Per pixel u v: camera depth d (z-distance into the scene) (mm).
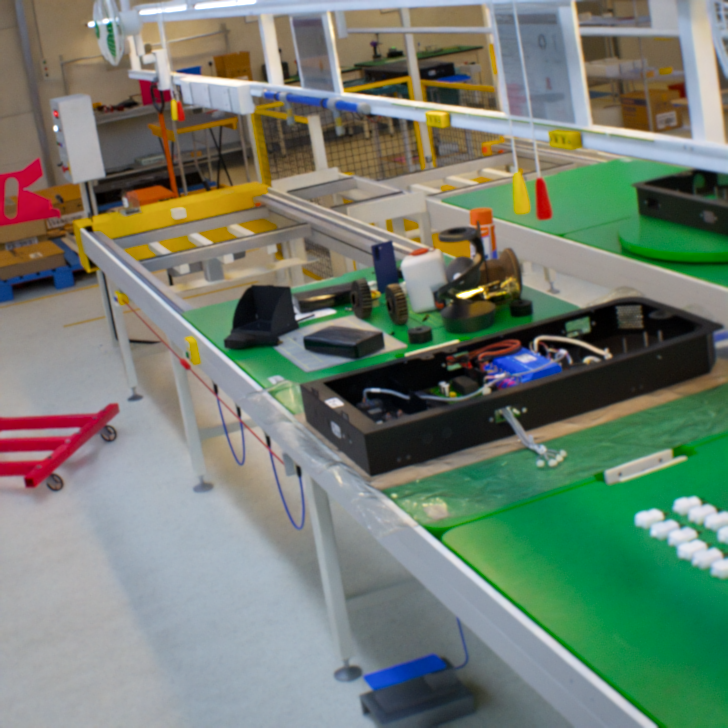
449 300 4068
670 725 1724
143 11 6615
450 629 3729
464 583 2370
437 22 14546
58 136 7340
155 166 13249
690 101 2139
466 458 2871
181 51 13834
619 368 3000
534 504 2573
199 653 3852
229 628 3983
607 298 6728
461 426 2908
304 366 3756
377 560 4278
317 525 3464
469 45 14685
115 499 5215
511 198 5564
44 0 13378
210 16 5005
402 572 4157
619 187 5399
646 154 2272
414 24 14478
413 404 3153
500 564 2347
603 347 3423
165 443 5777
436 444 2897
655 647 1944
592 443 2818
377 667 3593
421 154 8557
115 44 5699
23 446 5692
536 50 2607
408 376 3352
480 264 3761
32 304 8965
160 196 9723
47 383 7012
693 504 2380
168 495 5168
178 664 3804
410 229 7315
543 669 2083
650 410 2936
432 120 3114
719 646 1899
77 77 13582
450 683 3282
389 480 2831
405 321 3993
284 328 4114
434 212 5837
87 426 5764
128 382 6451
